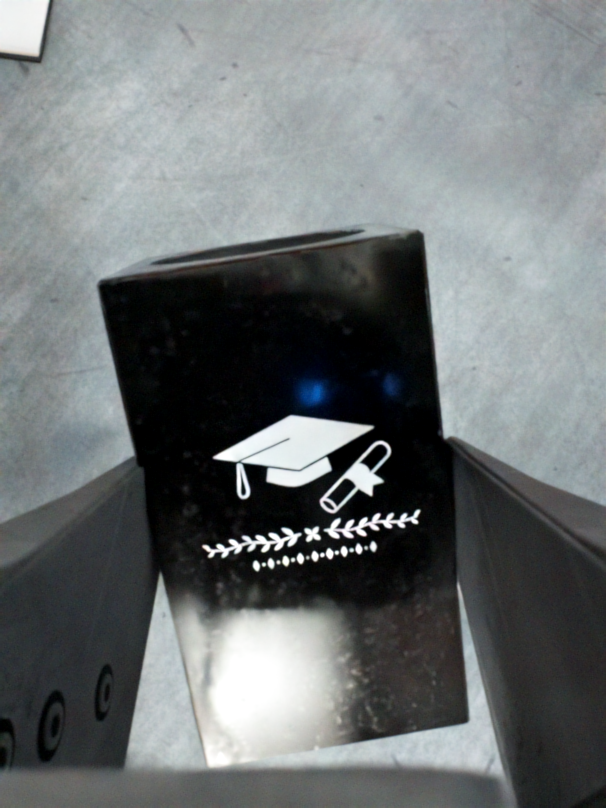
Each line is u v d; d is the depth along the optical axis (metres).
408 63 0.515
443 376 0.482
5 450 0.467
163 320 0.115
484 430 0.478
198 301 0.115
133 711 0.118
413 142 0.506
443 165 0.504
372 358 0.119
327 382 0.120
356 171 0.501
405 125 0.508
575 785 0.082
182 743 0.444
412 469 0.125
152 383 0.118
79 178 0.495
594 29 0.523
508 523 0.101
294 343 0.118
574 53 0.520
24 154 0.497
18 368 0.475
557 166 0.506
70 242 0.488
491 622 0.113
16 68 0.506
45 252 0.487
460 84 0.513
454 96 0.512
